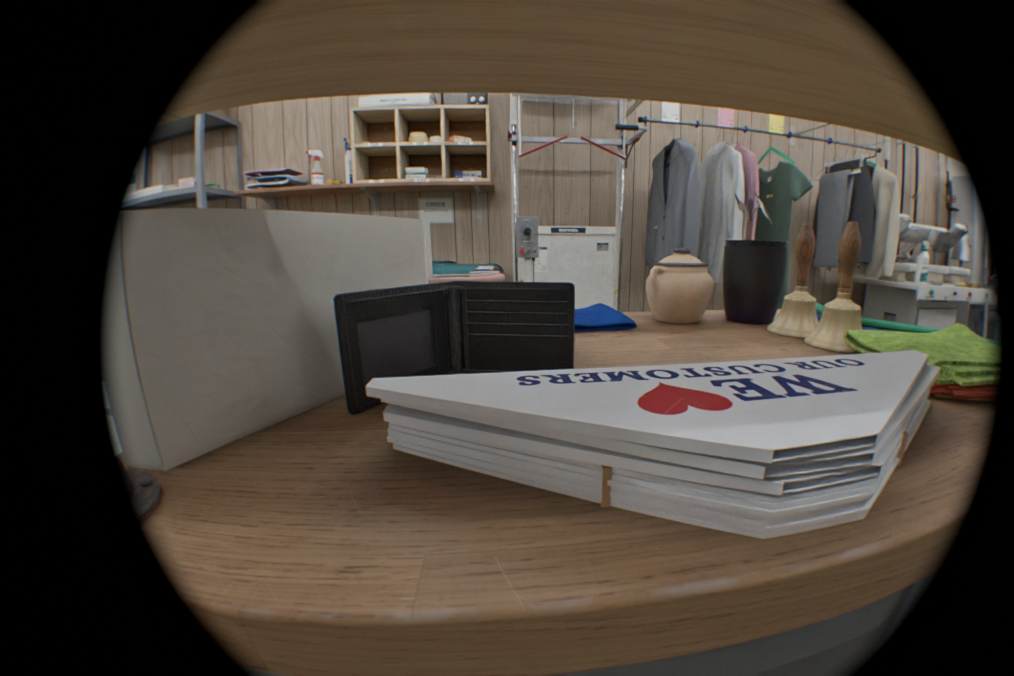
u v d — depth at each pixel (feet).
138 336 0.584
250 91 0.600
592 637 0.438
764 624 0.475
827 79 0.577
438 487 0.650
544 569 0.478
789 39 0.469
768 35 0.467
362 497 0.616
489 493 0.635
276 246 0.836
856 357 0.881
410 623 0.404
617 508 0.597
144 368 0.598
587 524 0.561
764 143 8.063
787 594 0.465
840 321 1.505
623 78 0.648
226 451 0.734
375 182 6.627
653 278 2.005
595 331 1.882
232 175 6.956
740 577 0.454
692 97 0.722
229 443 0.767
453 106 6.490
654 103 7.624
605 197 7.959
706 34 0.484
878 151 7.171
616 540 0.528
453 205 7.649
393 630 0.404
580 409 0.607
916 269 7.545
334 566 0.468
